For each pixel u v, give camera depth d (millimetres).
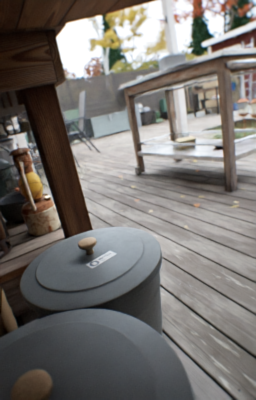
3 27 619
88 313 430
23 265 854
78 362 330
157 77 1945
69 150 841
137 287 512
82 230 926
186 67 1673
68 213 886
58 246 717
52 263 631
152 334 367
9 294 850
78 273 565
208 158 1772
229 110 1526
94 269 567
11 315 709
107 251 627
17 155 986
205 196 1723
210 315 794
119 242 660
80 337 372
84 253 639
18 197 1380
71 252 660
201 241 1206
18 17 583
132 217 1633
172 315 825
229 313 786
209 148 1991
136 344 348
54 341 373
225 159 1652
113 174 2891
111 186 2432
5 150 1903
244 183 1808
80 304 489
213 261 1051
